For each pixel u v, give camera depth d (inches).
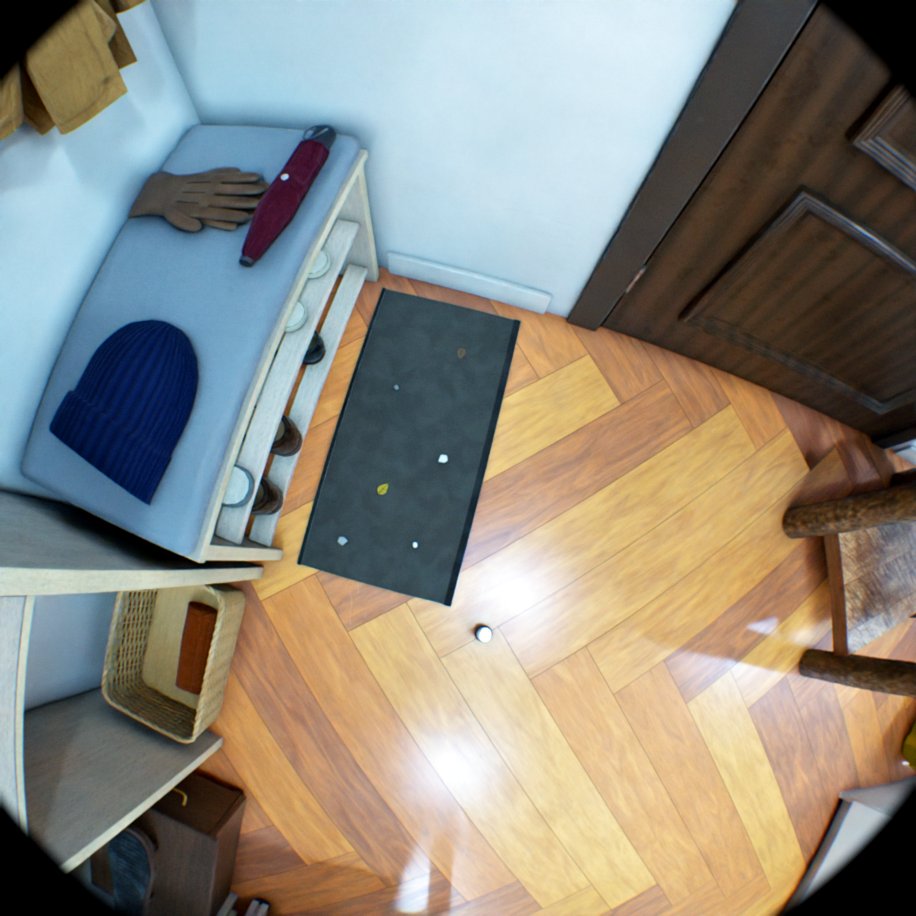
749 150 20.20
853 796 32.66
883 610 33.36
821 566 40.55
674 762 36.20
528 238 34.93
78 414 21.27
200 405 22.79
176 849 23.62
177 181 24.64
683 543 40.57
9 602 11.15
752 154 20.36
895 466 43.38
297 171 23.81
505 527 40.27
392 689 37.07
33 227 17.95
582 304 40.46
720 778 35.75
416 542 39.51
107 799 19.06
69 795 17.22
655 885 32.87
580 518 40.68
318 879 32.30
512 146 26.36
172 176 24.84
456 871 33.27
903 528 35.16
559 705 37.28
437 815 34.65
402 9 17.99
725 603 39.54
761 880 32.35
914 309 23.80
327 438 41.13
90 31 10.48
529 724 36.85
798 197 20.98
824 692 37.67
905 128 13.01
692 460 42.18
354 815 34.27
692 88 18.06
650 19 15.15
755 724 37.00
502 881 33.10
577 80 20.20
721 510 41.33
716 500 41.51
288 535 39.31
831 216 20.78
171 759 27.64
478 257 39.21
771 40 12.99
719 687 37.84
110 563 18.29
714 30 14.30
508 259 38.32
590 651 38.36
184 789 29.35
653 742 36.65
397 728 36.36
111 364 22.18
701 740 36.69
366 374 42.23
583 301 39.97
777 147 19.07
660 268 33.24
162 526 21.45
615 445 42.13
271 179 25.83
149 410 21.90
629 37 16.57
